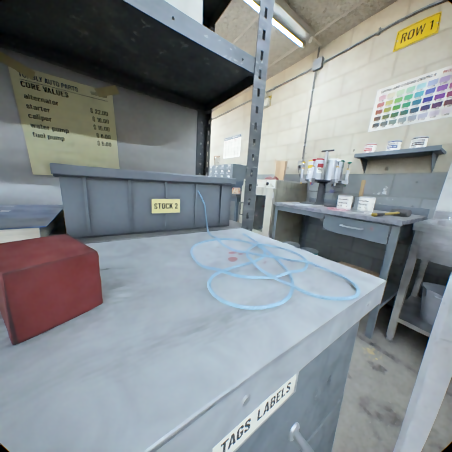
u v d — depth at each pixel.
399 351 1.238
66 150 0.494
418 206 1.530
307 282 0.226
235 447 0.137
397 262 1.658
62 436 0.083
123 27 0.362
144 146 0.595
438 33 1.408
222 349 0.127
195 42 0.344
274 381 0.130
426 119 1.467
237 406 0.110
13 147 0.446
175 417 0.090
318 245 2.261
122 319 0.148
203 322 0.151
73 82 0.477
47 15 0.352
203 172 0.726
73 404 0.094
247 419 0.139
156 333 0.137
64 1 0.321
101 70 0.498
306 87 2.255
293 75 2.390
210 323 0.150
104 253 0.274
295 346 0.137
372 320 1.299
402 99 1.569
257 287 0.209
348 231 1.384
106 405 0.093
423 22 1.461
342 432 0.811
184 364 0.115
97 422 0.087
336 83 1.979
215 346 0.129
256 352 0.126
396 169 1.625
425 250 1.126
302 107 2.315
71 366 0.111
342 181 1.794
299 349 0.142
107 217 0.349
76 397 0.096
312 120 2.218
